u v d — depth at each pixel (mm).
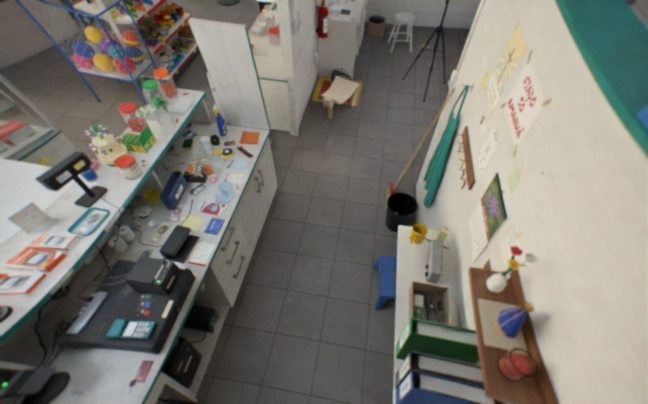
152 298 1781
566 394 881
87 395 1627
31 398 1634
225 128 2749
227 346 2468
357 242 3041
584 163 890
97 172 2080
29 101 3005
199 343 2406
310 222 3177
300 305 2662
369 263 2907
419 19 5626
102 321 1712
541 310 980
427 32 5702
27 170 2281
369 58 5159
